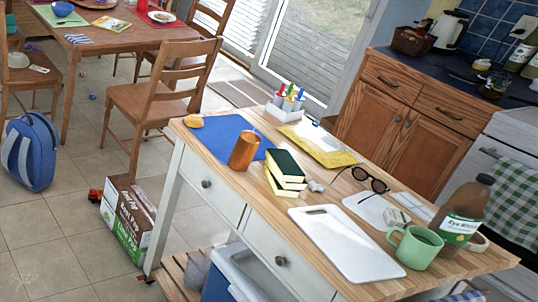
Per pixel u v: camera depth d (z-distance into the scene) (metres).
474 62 2.823
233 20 4.688
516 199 2.301
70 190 2.981
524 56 2.770
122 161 3.282
